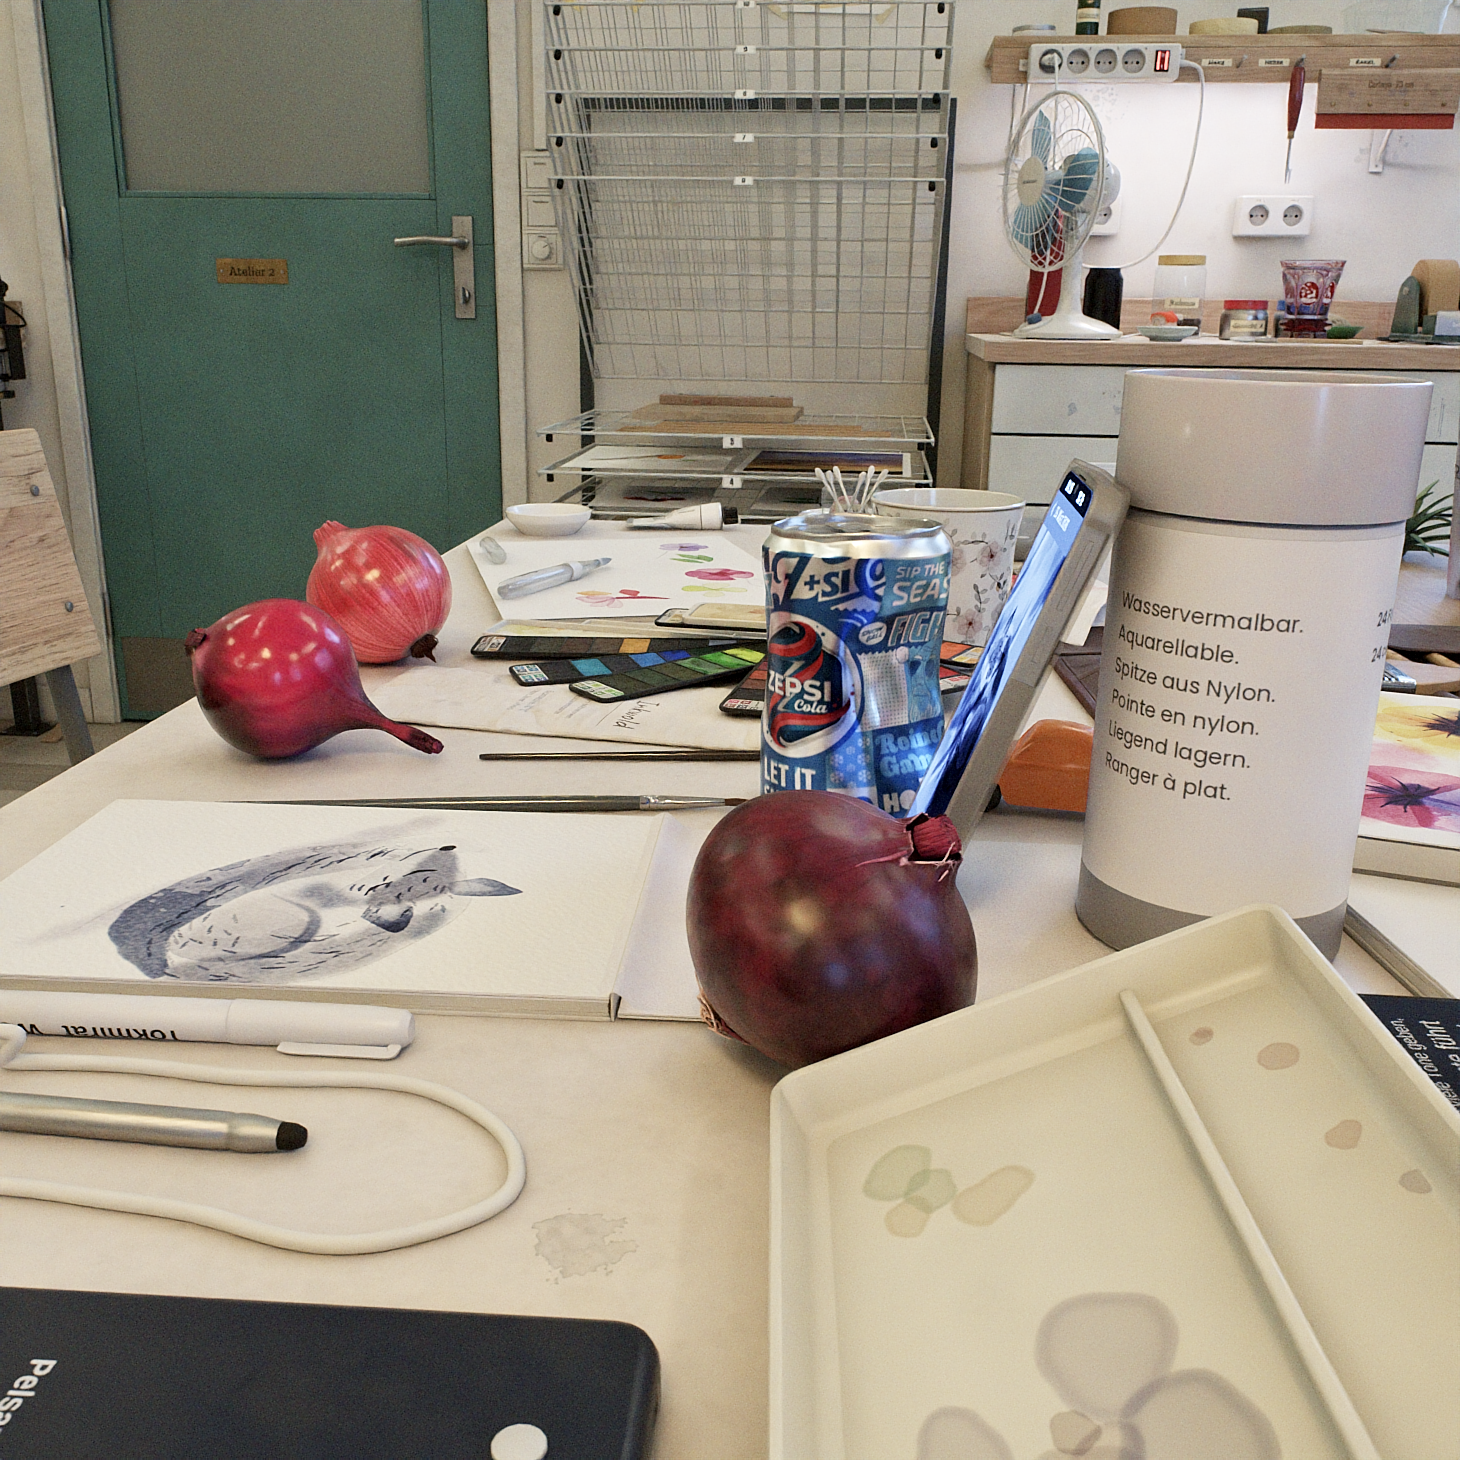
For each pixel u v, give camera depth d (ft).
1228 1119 0.926
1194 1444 0.707
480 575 3.429
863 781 1.717
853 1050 1.102
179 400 10.016
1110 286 8.159
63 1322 0.845
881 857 1.148
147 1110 1.111
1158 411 1.313
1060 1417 0.758
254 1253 0.990
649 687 2.359
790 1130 1.068
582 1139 1.130
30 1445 0.754
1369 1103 0.883
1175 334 7.618
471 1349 0.827
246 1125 1.096
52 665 4.056
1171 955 1.066
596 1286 0.962
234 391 9.958
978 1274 0.888
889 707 1.731
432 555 2.533
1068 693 2.454
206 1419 0.773
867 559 1.645
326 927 1.446
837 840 1.144
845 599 1.662
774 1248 0.908
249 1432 0.765
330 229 9.584
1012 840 1.775
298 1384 0.799
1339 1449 0.672
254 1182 1.069
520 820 1.751
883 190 9.155
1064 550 1.330
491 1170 1.088
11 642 3.921
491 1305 0.942
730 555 3.650
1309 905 1.384
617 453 8.881
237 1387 0.796
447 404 9.834
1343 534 1.276
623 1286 0.962
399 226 9.533
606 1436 0.765
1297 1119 0.899
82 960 1.368
